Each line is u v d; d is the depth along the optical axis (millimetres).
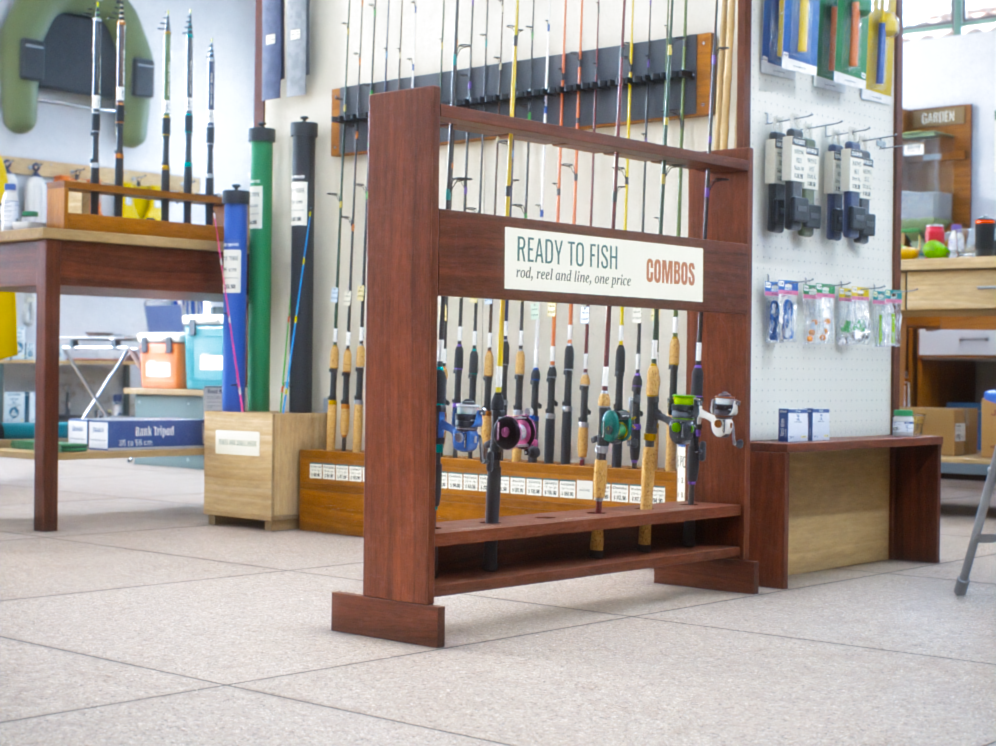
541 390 4429
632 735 2167
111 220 4867
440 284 2864
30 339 10101
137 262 4943
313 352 5028
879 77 4145
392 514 2903
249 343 5072
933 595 3575
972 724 2254
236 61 11278
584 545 3403
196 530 4807
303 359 4932
